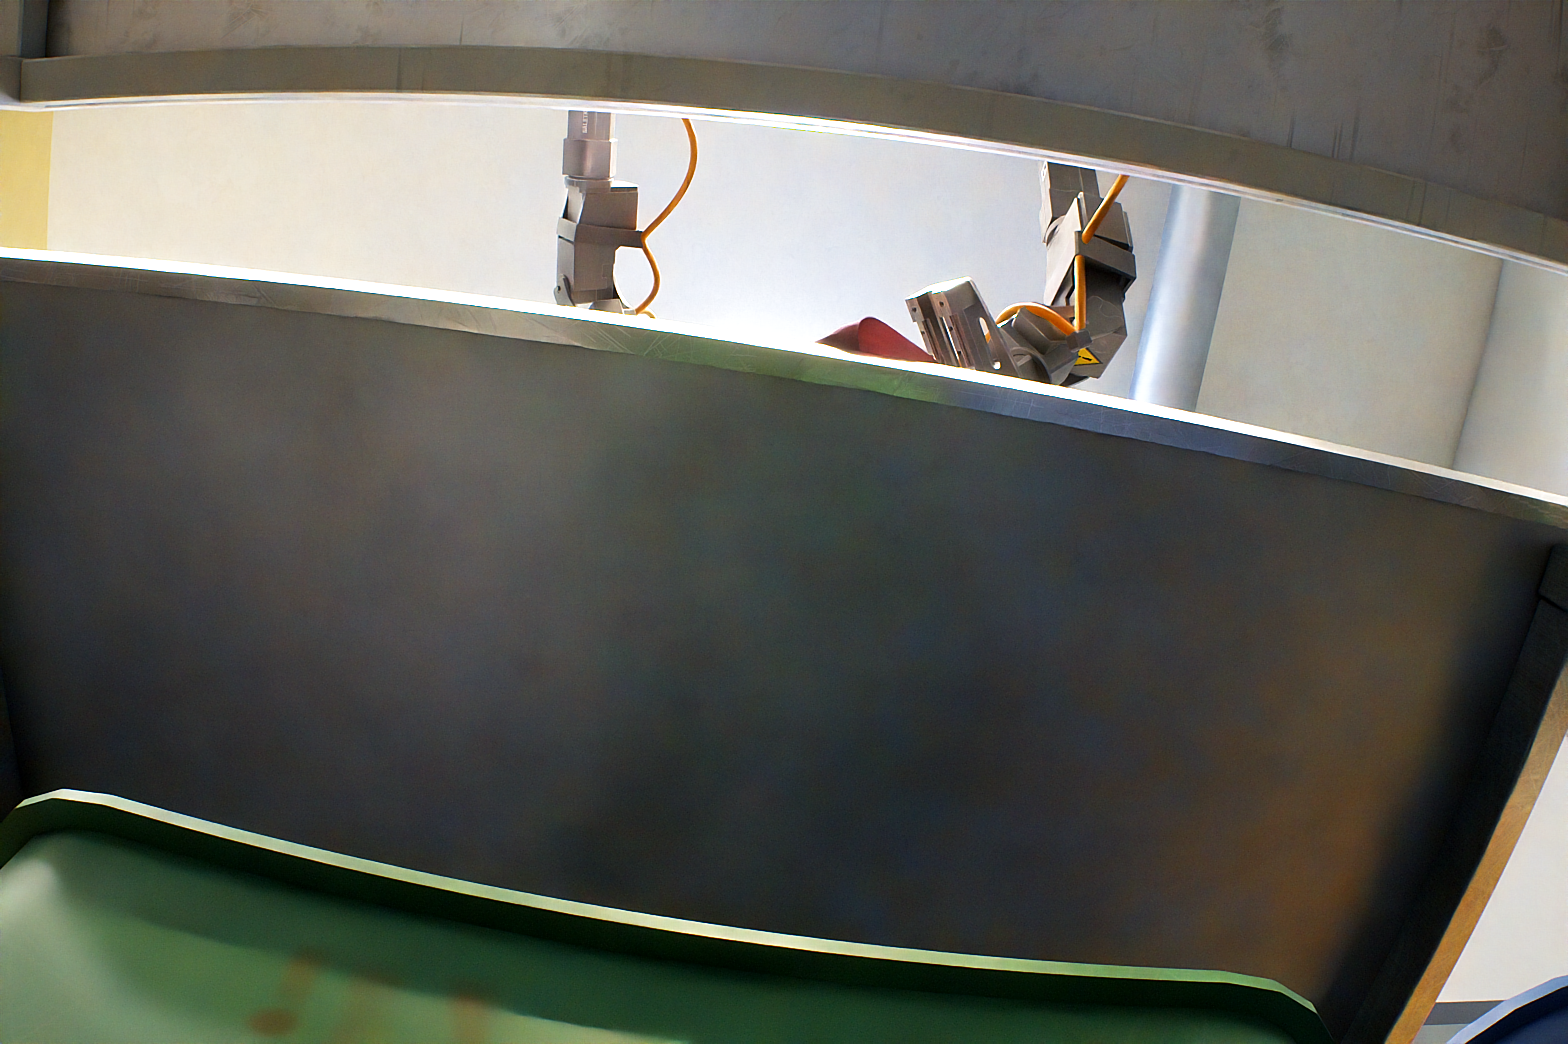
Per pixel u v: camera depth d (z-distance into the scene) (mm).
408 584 458
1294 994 153
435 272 2287
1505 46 416
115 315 418
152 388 429
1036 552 451
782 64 410
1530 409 2106
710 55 430
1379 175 417
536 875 507
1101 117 414
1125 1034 144
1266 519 446
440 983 133
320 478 442
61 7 412
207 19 418
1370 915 518
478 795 492
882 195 2235
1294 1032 153
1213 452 432
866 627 463
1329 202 422
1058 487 442
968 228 2255
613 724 479
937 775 486
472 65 408
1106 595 457
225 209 2231
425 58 406
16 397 430
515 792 491
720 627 463
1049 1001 150
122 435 436
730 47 428
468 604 461
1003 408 428
